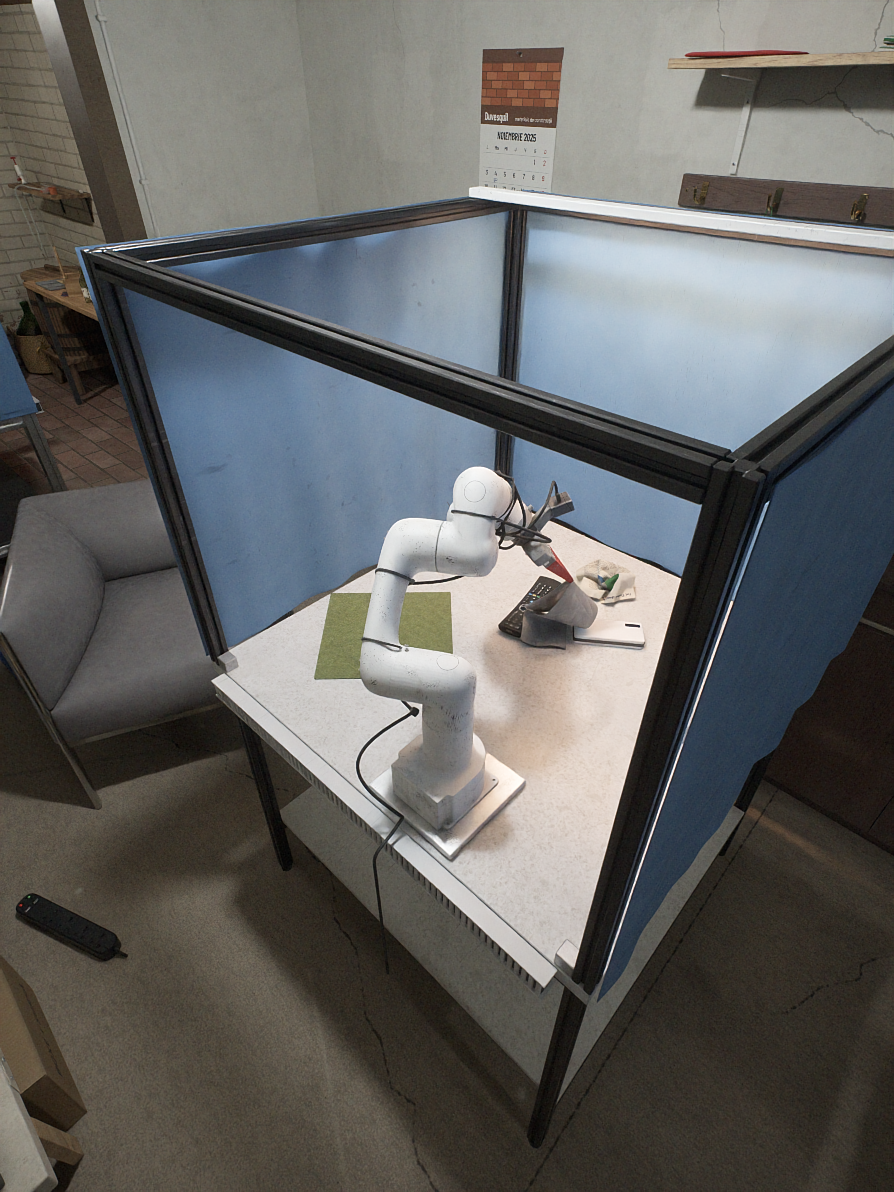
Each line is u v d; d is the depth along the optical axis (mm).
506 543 1708
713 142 1696
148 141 2236
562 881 983
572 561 1646
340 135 2520
